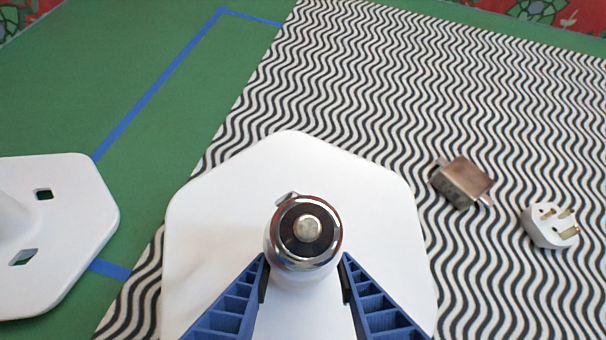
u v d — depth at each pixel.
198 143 0.417
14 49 0.489
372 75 0.516
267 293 0.206
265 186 0.231
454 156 0.436
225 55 0.518
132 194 0.369
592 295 0.343
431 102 0.492
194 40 0.533
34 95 0.441
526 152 0.450
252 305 0.109
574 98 0.524
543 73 0.555
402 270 0.215
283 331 0.199
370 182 0.235
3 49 0.487
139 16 0.559
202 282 0.207
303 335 0.199
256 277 0.128
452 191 0.383
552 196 0.412
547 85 0.537
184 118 0.438
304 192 0.231
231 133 0.428
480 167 0.429
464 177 0.380
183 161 0.400
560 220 0.366
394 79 0.515
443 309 0.324
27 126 0.411
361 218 0.226
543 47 0.600
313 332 0.200
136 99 0.451
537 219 0.364
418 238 0.223
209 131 0.429
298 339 0.198
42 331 0.288
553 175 0.431
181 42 0.528
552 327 0.322
